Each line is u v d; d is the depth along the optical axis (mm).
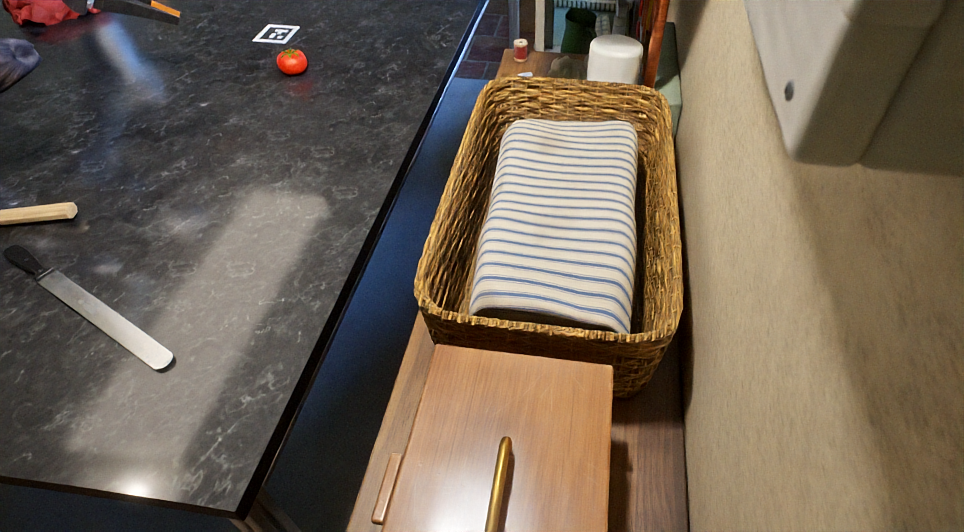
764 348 451
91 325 748
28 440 642
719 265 622
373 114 1081
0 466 623
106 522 1162
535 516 490
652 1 1007
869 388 289
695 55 909
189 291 787
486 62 2865
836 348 329
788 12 202
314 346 726
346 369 1401
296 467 1234
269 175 958
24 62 795
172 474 614
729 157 625
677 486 655
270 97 1123
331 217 888
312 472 1226
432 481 510
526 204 783
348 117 1075
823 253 359
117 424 653
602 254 717
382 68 1198
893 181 286
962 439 220
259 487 630
